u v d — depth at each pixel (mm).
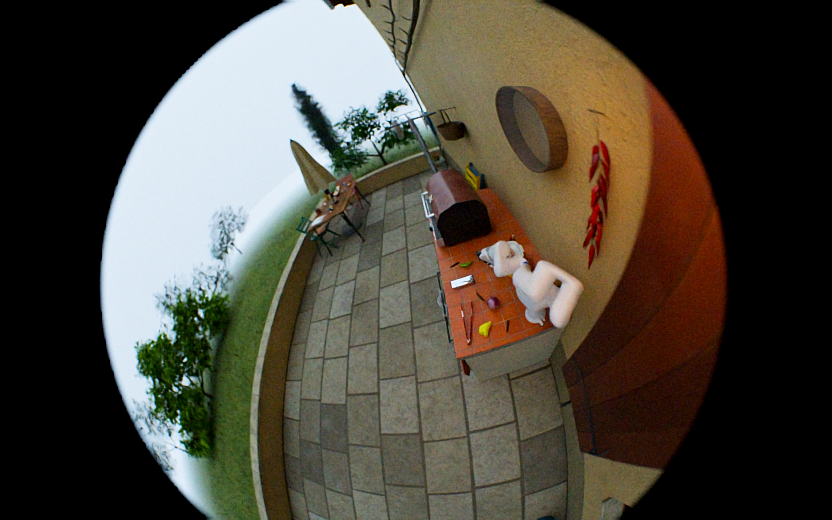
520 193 1183
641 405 143
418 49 986
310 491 1241
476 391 1636
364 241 3743
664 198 77
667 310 112
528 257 1293
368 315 2649
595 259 576
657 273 133
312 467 1503
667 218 84
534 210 1072
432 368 1935
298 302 3404
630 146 167
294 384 2398
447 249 1628
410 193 4256
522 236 1417
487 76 577
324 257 4031
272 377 2280
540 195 897
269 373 2260
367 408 1885
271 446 1586
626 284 229
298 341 2881
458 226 1472
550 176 693
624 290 239
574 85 196
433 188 1643
